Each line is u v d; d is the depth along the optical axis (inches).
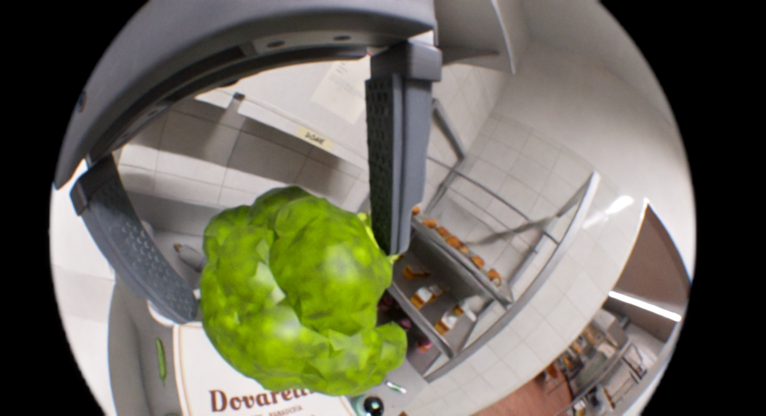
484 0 4.94
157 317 5.14
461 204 36.72
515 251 28.40
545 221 24.90
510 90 28.84
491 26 7.71
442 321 20.60
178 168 10.16
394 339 3.34
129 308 4.12
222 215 2.95
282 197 3.24
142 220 8.53
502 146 31.23
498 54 10.74
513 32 17.85
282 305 2.24
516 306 13.21
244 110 8.72
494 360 26.47
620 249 12.39
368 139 2.51
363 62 13.96
